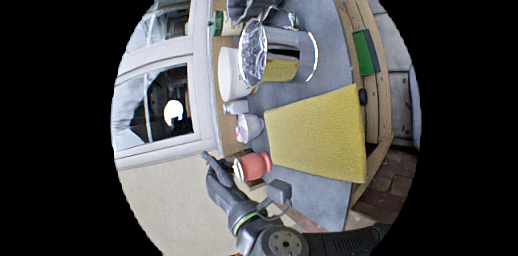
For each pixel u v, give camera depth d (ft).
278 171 1.467
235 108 1.803
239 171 1.456
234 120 2.168
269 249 0.390
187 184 2.155
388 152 2.136
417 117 1.182
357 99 0.619
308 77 0.900
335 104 0.732
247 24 0.761
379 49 1.731
